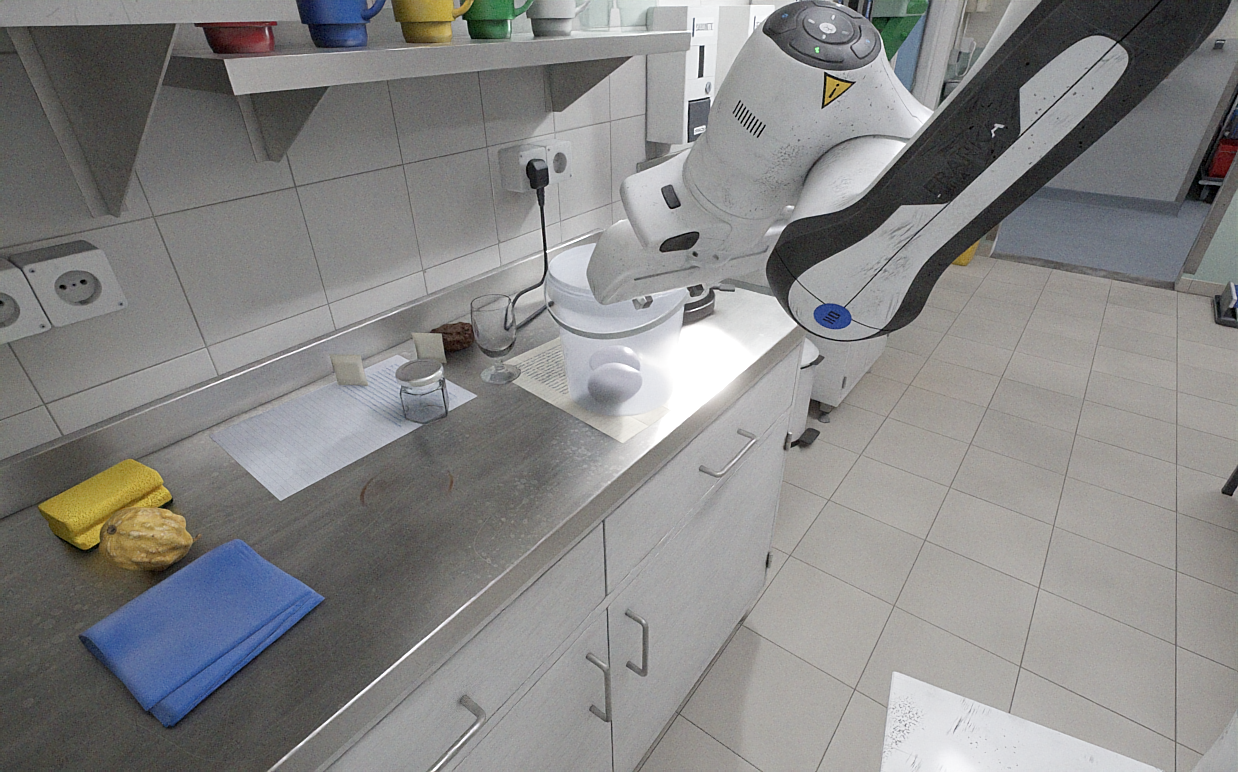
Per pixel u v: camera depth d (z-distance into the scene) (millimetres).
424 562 649
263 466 790
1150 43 244
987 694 1462
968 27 3557
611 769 1110
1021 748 510
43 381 721
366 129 934
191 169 772
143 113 532
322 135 886
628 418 873
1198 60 4268
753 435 1073
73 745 490
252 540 679
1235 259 3291
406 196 1022
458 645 636
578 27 1201
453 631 598
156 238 766
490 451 812
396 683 555
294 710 513
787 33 370
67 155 675
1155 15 238
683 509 1003
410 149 1002
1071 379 2683
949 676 1502
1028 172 294
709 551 1169
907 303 372
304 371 953
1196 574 1761
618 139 1406
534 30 972
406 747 620
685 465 955
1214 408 2479
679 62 1346
